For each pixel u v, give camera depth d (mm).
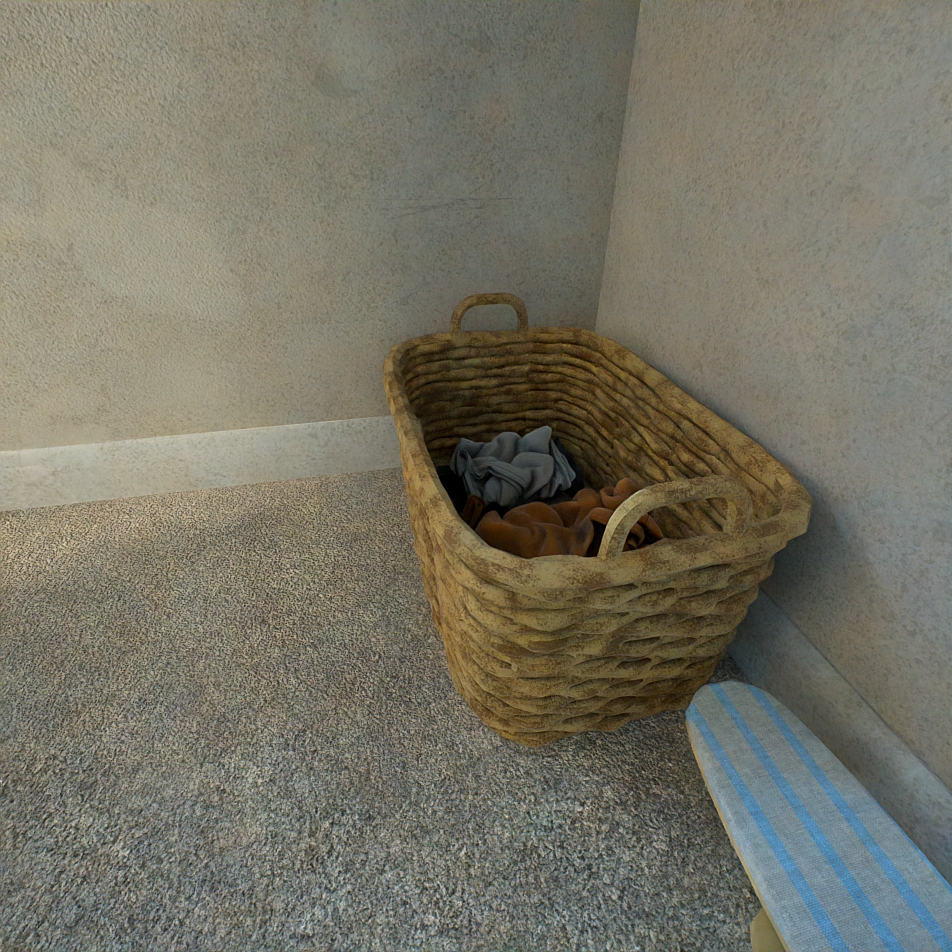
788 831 349
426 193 693
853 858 337
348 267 720
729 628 451
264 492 828
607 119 693
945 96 333
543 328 753
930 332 358
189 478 820
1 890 400
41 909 390
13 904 393
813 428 460
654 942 378
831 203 419
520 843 429
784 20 442
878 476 406
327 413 827
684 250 605
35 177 598
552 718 471
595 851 425
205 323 719
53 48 546
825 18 406
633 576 358
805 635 494
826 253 428
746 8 479
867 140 385
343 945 375
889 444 395
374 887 404
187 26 559
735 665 572
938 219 345
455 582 434
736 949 375
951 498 357
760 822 354
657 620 415
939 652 376
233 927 383
